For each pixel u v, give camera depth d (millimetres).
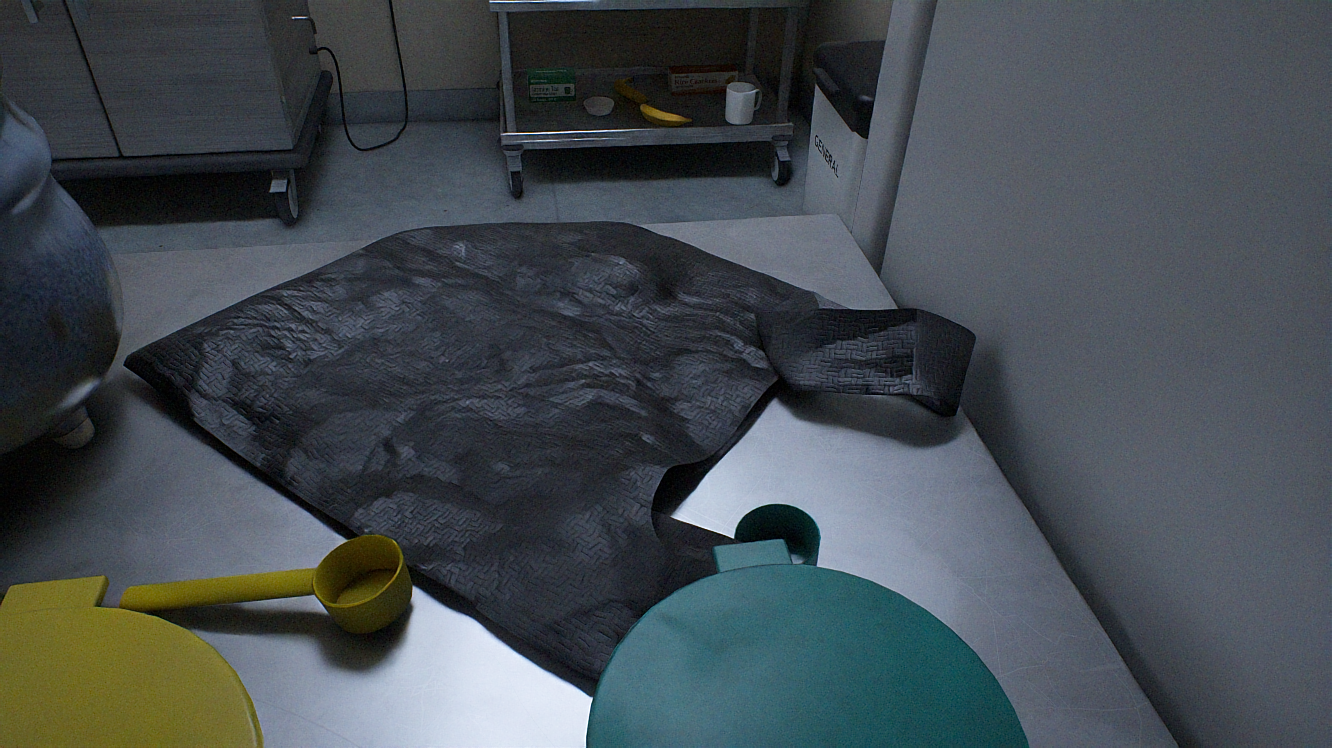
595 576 349
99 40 2008
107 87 2071
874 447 431
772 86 2994
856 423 444
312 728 312
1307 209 272
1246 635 309
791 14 2330
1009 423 453
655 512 378
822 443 432
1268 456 294
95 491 395
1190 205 319
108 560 366
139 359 442
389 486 398
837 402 456
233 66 2087
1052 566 377
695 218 2435
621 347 475
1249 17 287
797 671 210
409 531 375
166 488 397
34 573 360
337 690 323
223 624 344
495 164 2654
